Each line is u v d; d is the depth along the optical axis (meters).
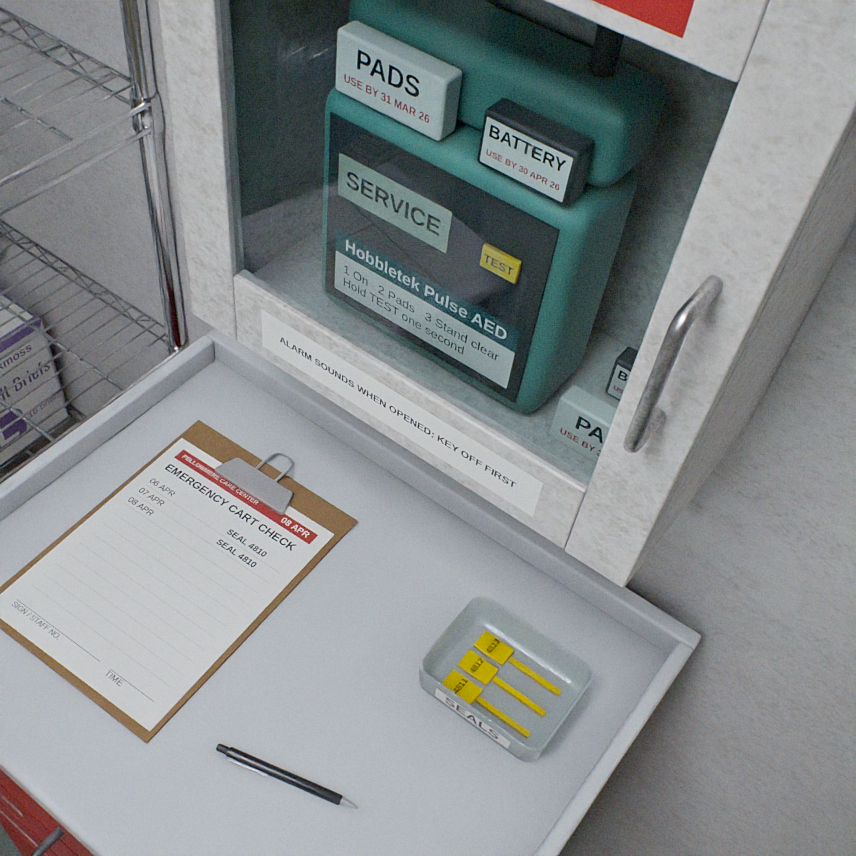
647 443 0.606
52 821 0.972
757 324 0.531
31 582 1.008
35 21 1.107
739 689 1.057
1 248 1.512
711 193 0.478
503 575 1.064
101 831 0.867
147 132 1.058
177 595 1.012
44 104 1.198
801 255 0.527
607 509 0.667
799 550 0.884
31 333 1.516
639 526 0.657
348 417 1.138
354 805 0.893
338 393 0.783
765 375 0.722
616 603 1.021
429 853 0.878
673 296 0.528
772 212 0.465
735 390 0.615
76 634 0.976
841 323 0.724
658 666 1.011
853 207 0.606
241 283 0.774
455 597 1.042
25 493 1.062
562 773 0.933
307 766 0.918
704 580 0.986
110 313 1.421
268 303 0.768
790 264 0.511
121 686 0.947
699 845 1.308
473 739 0.947
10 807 1.141
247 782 0.904
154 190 1.125
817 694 0.985
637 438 0.552
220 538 1.059
